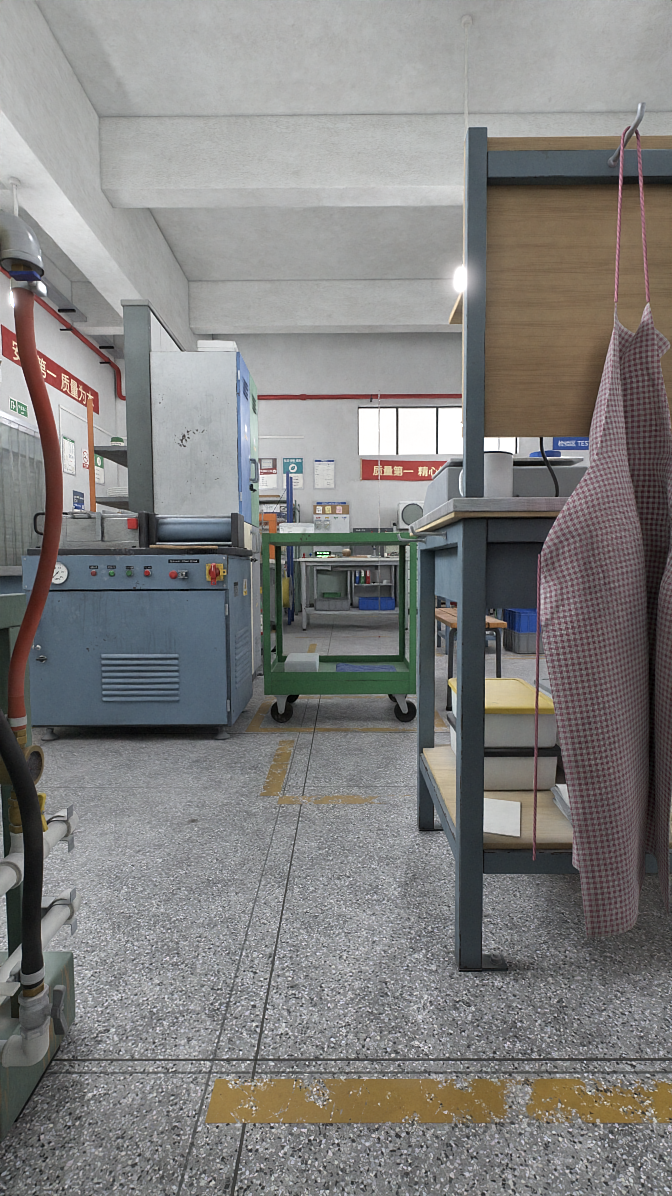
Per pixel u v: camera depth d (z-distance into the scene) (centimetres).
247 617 260.7
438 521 103.3
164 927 108.1
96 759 202.9
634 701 76.9
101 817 155.8
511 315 89.2
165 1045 81.4
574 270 88.7
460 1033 83.2
